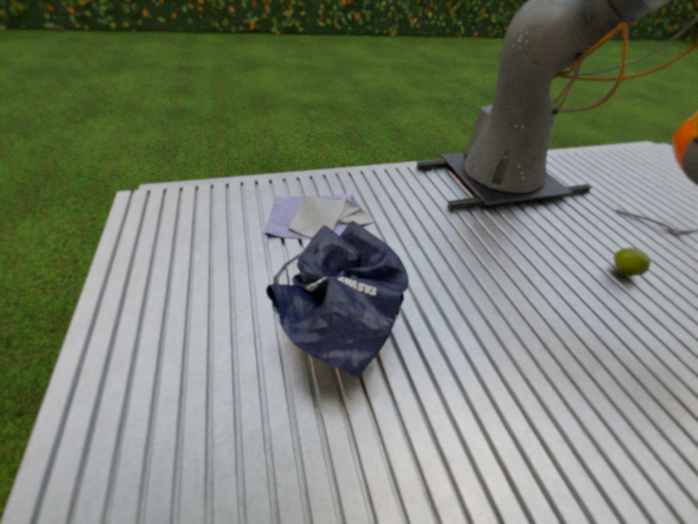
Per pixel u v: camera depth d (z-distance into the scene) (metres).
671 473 0.526
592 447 0.541
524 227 0.954
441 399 0.593
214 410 0.540
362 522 0.452
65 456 0.481
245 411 0.543
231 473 0.481
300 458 0.512
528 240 0.913
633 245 0.934
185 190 0.965
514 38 0.840
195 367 0.590
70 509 0.444
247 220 0.890
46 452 0.483
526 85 0.873
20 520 0.428
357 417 0.549
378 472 0.495
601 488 0.503
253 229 0.865
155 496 0.455
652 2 0.693
